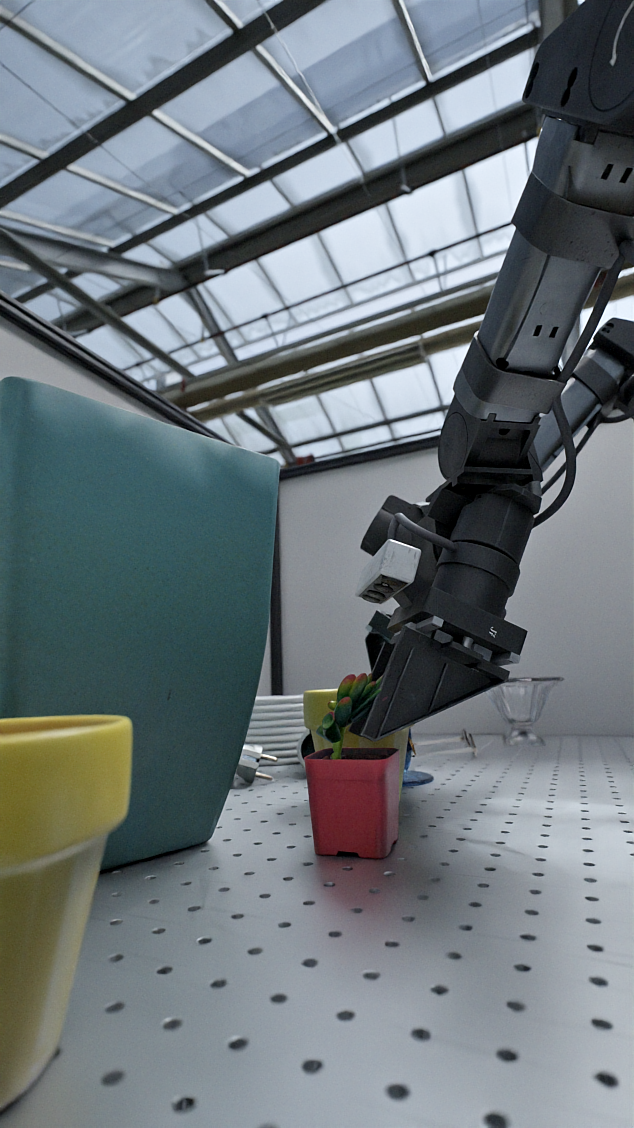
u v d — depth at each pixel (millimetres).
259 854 337
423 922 237
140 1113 137
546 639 915
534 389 372
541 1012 172
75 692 298
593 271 327
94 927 244
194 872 310
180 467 359
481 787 507
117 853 317
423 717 347
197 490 365
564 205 299
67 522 303
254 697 382
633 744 747
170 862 328
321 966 204
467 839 351
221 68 2301
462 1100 138
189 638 348
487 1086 142
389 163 3840
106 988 194
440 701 359
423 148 3734
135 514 332
